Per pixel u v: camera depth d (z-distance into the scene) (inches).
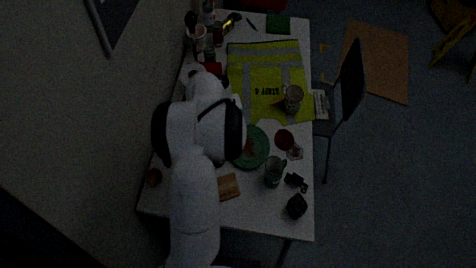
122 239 40.47
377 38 109.91
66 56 25.63
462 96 94.50
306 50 62.39
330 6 121.50
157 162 47.32
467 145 84.08
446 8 109.98
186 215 20.09
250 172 46.43
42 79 23.12
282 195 44.32
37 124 23.05
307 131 50.82
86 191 30.69
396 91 95.04
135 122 41.23
